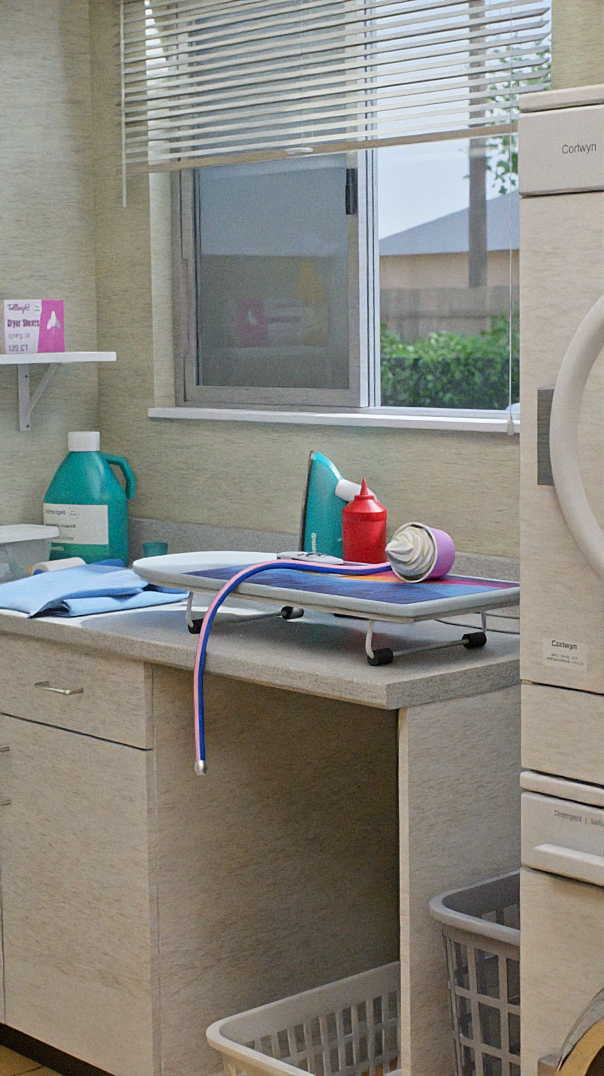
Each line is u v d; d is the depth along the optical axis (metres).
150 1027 3.255
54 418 4.136
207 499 3.961
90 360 3.943
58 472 4.037
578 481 2.251
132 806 3.239
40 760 3.435
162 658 3.101
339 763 3.506
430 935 2.823
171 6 3.997
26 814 3.484
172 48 4.007
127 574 3.588
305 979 3.487
